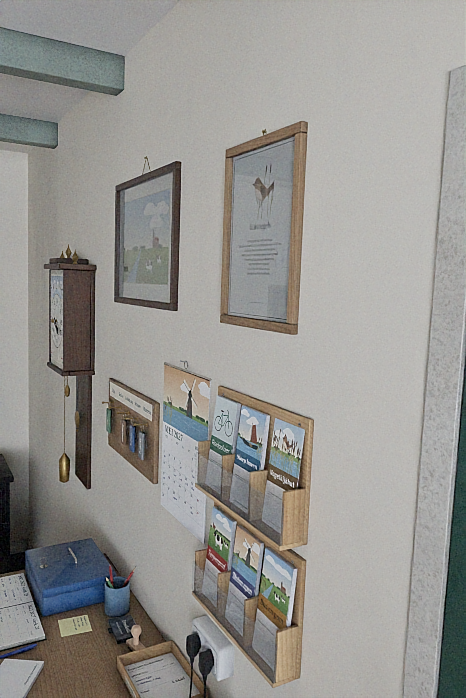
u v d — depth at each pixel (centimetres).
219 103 133.8
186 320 152.7
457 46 75.8
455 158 75.8
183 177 152.3
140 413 180.2
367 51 90.6
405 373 85.1
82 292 225.2
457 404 76.6
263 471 114.8
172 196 154.4
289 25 108.8
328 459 101.5
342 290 97.2
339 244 97.6
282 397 113.7
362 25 91.4
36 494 350.2
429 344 80.4
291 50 108.4
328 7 98.7
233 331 130.5
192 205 147.9
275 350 115.5
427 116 80.4
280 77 111.8
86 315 227.0
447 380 77.7
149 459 174.3
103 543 226.0
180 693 147.5
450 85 76.2
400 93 84.7
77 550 204.9
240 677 131.4
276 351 115.2
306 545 107.8
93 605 186.7
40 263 323.0
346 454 97.2
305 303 106.4
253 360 123.1
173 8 155.4
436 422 79.5
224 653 132.3
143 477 184.4
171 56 157.3
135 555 193.0
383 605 90.3
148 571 182.4
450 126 76.3
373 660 92.6
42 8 159.1
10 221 349.6
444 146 78.0
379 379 89.9
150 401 172.5
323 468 102.8
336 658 100.8
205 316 142.8
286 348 112.1
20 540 374.3
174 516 160.9
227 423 128.3
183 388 154.0
